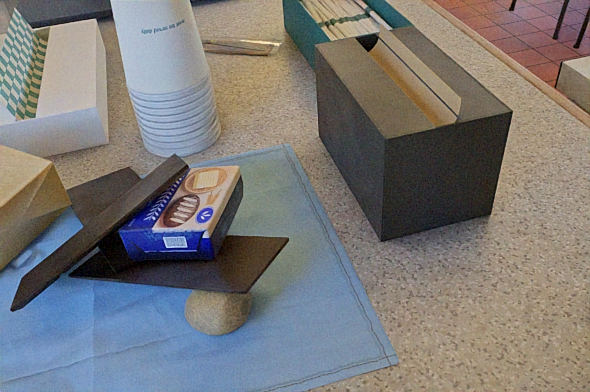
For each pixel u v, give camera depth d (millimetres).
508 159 564
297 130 634
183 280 410
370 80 487
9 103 606
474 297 433
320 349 406
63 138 623
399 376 386
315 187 553
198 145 609
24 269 493
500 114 432
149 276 427
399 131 423
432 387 377
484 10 3056
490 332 408
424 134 424
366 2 781
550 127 602
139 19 517
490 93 456
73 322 443
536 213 501
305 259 477
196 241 420
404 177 446
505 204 513
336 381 386
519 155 568
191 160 604
